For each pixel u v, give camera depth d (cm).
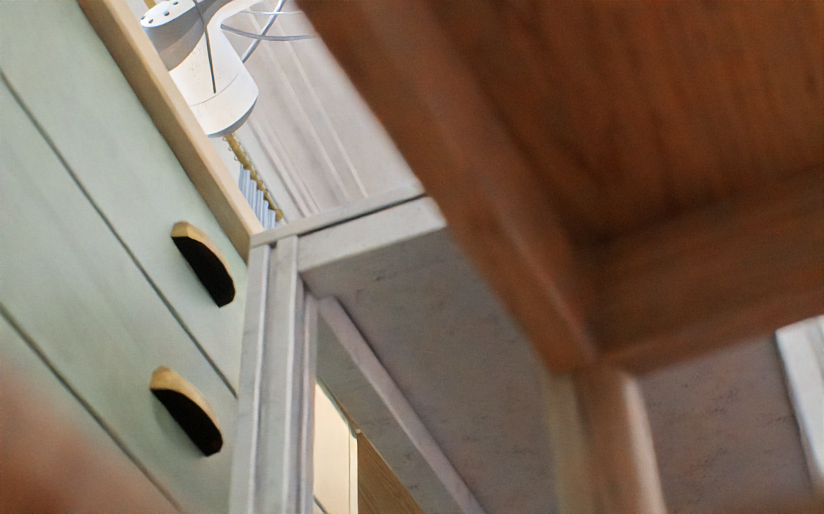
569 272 42.4
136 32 90.4
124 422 77.2
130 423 78.0
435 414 106.9
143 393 81.0
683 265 42.4
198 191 100.8
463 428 108.6
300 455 78.7
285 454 76.0
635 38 38.0
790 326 40.5
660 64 38.8
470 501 114.5
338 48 31.4
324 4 30.4
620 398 40.8
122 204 85.4
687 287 41.7
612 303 42.8
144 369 82.1
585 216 43.7
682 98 39.9
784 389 106.6
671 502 119.6
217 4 139.7
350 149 363.8
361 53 31.6
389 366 101.7
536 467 113.7
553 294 38.9
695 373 104.2
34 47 77.8
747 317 40.1
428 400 105.3
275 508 73.4
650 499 38.6
